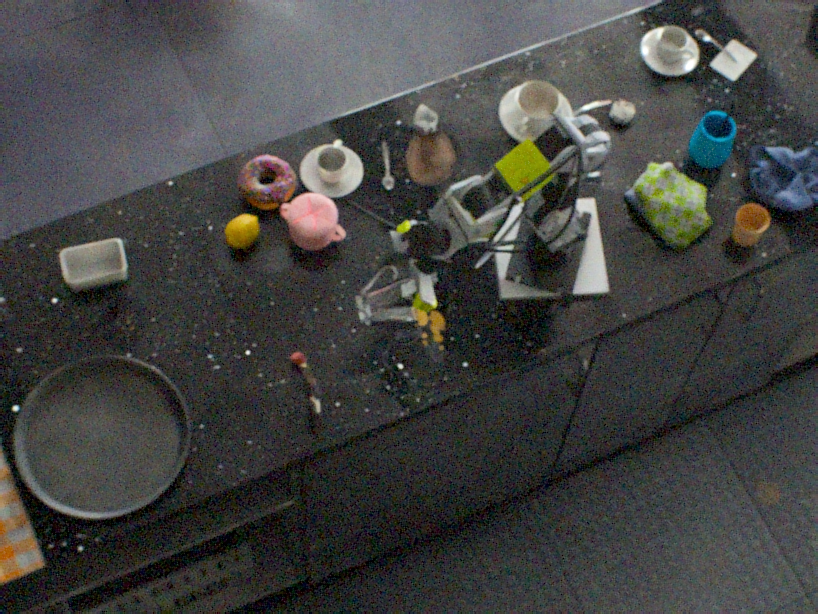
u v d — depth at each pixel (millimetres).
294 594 3348
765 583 3408
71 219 2703
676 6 2997
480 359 2610
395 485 2918
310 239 2647
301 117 3947
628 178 2799
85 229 2694
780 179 2813
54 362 2569
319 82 4002
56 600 2696
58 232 2689
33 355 2574
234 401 2552
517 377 2703
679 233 2718
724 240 2746
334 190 2746
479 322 2644
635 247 2730
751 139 2854
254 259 2682
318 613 3330
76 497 2453
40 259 2662
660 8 2993
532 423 2971
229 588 3224
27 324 2601
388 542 3231
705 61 2936
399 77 4022
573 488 3497
